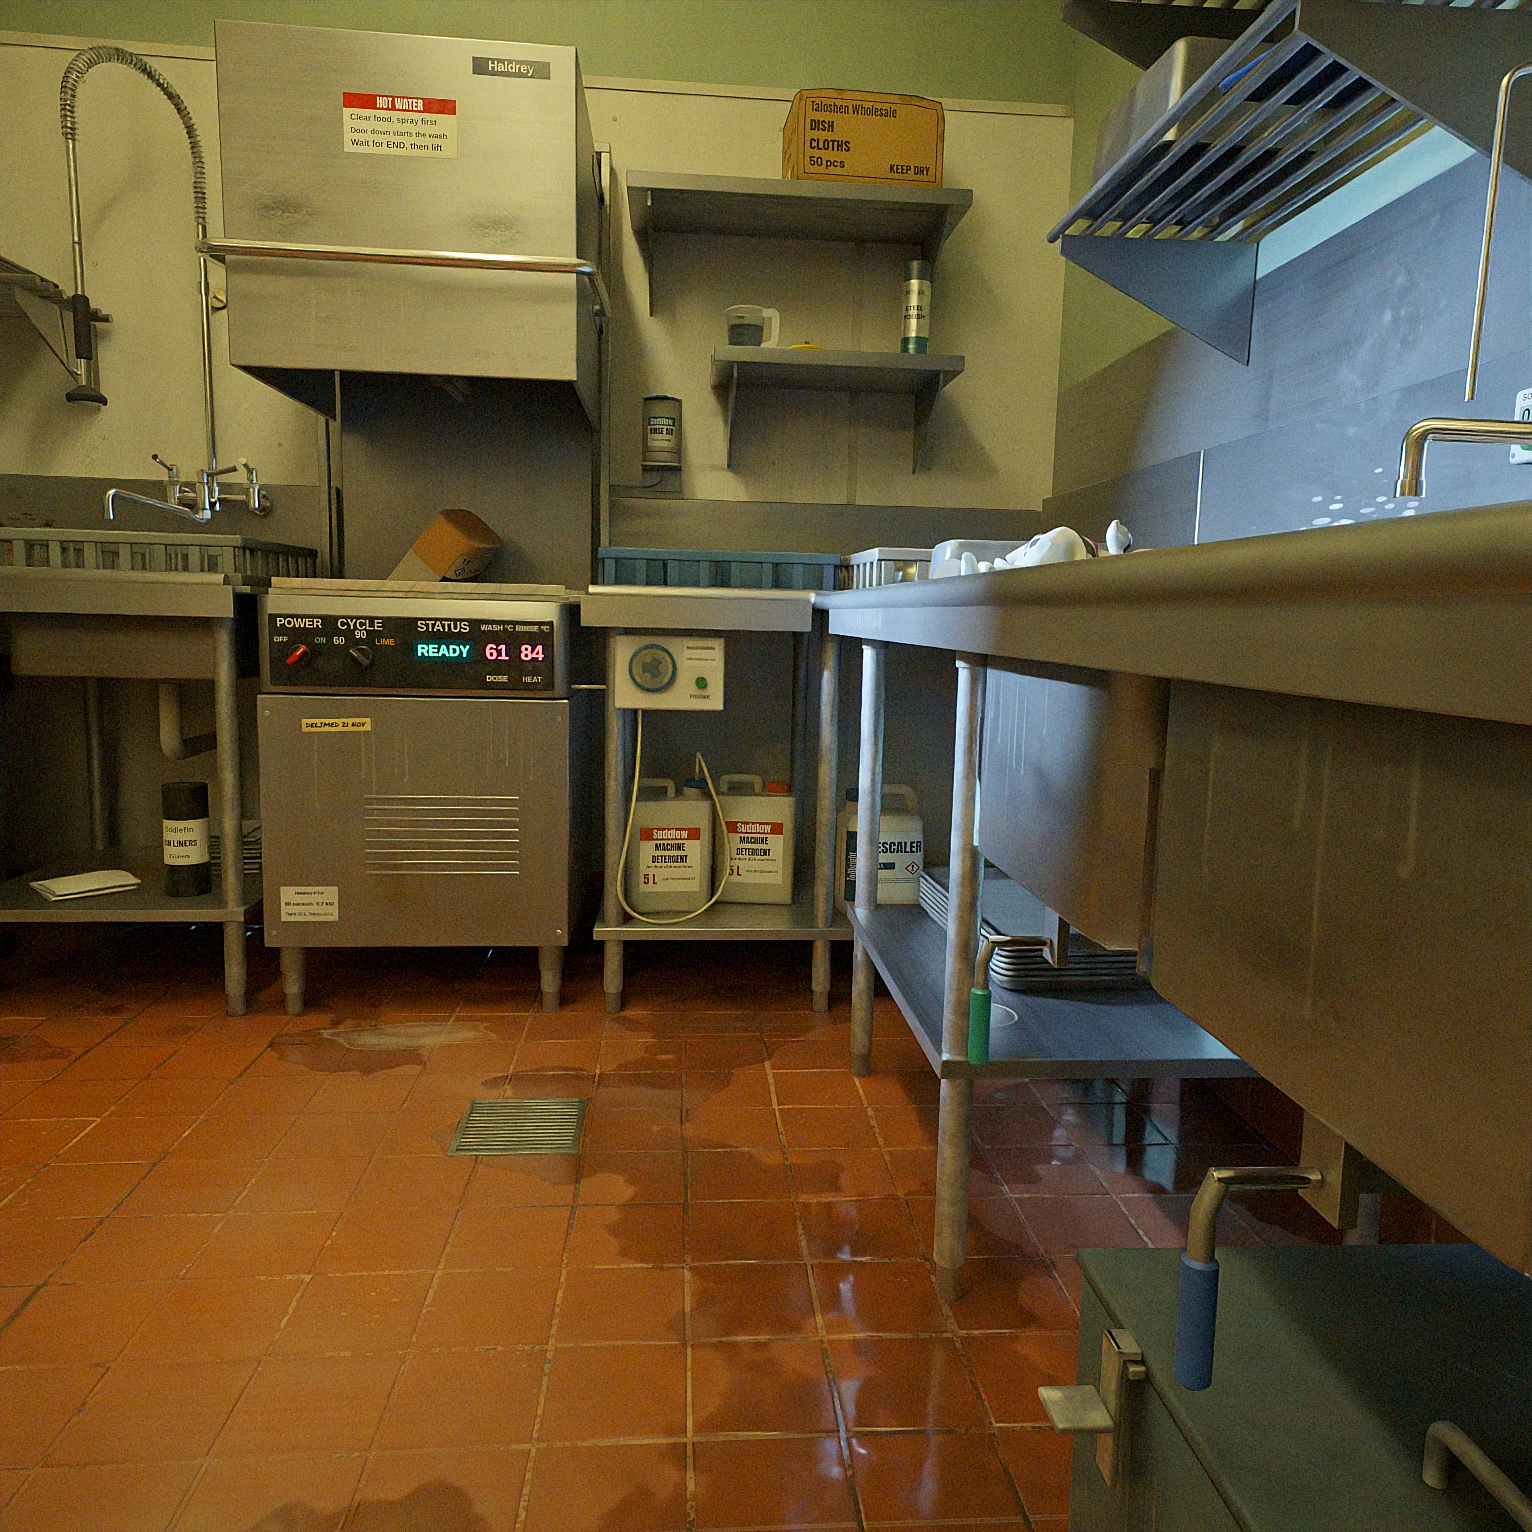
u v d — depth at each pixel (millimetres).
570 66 2123
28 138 2718
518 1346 1322
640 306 2875
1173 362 2294
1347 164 1648
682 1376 1273
